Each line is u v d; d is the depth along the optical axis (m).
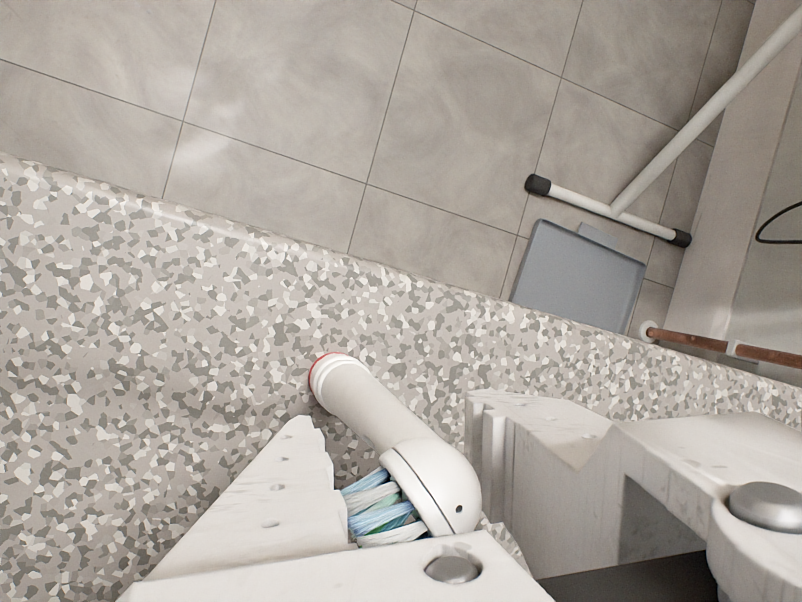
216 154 0.990
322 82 1.032
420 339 0.164
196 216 0.144
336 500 0.073
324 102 1.036
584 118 1.199
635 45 1.219
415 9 1.070
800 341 1.047
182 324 0.144
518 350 0.174
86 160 0.931
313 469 0.083
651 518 0.065
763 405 0.207
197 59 0.966
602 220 1.237
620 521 0.064
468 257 1.151
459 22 1.098
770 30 1.248
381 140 1.074
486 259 1.163
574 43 1.175
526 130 1.162
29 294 0.134
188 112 0.970
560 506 0.081
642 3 1.214
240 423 0.151
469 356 0.169
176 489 0.148
